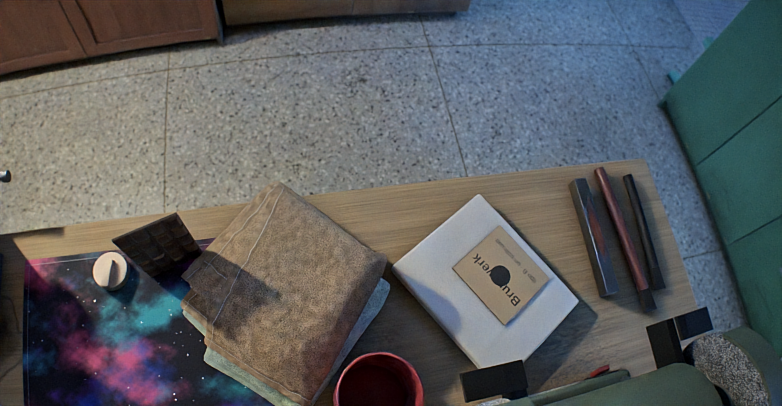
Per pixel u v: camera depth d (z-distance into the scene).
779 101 1.289
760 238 1.438
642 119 1.881
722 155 1.582
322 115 1.692
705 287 1.605
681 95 1.752
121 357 0.498
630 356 0.570
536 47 1.957
